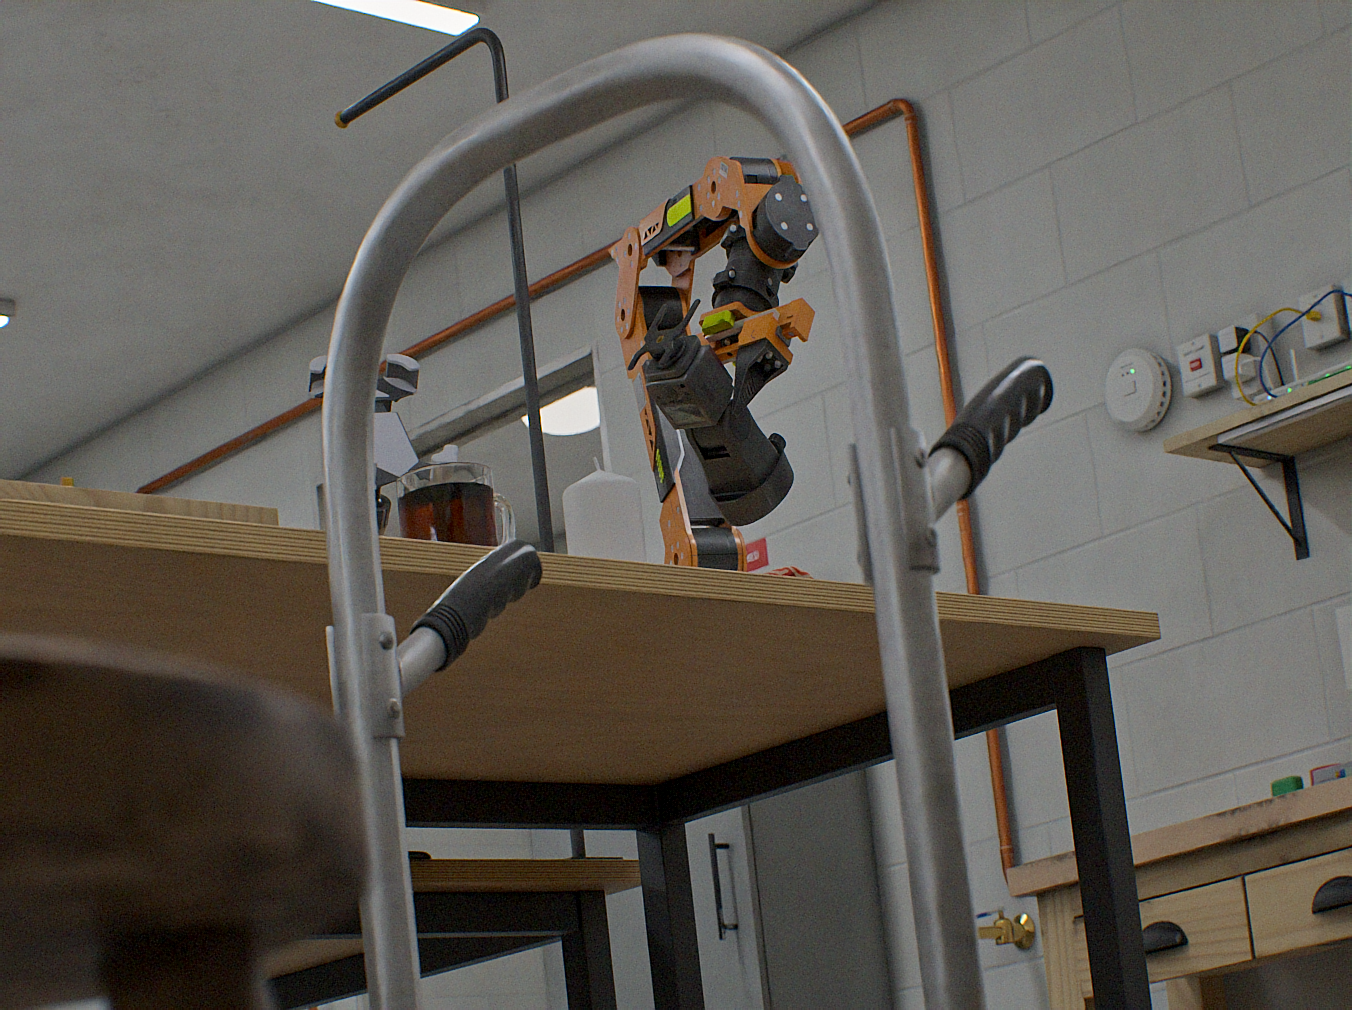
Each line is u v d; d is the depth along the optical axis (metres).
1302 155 4.791
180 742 0.481
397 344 6.508
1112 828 2.747
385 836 1.676
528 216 6.210
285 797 0.508
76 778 0.460
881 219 5.473
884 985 5.321
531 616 2.339
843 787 5.360
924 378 5.372
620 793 3.151
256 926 0.588
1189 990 4.728
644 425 3.077
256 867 0.515
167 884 0.520
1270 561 4.792
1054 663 2.794
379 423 2.555
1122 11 5.085
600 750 2.947
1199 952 4.318
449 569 2.180
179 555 2.015
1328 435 4.669
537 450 3.366
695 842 5.241
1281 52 4.833
